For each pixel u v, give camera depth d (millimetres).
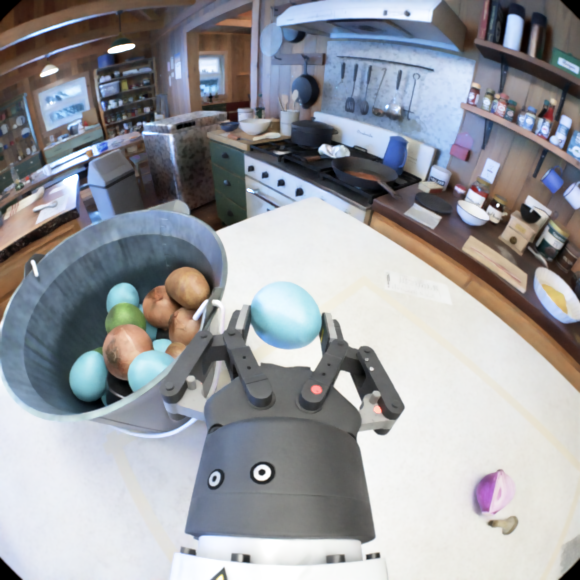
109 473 269
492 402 382
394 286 596
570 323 522
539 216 685
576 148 482
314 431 83
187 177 2232
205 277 354
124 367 254
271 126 1675
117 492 251
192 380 126
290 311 188
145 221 351
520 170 811
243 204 1759
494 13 369
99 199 1837
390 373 436
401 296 575
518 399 378
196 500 65
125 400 156
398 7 509
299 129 1343
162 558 194
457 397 396
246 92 5111
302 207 839
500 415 360
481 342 485
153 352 243
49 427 289
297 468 69
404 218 858
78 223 875
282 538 50
